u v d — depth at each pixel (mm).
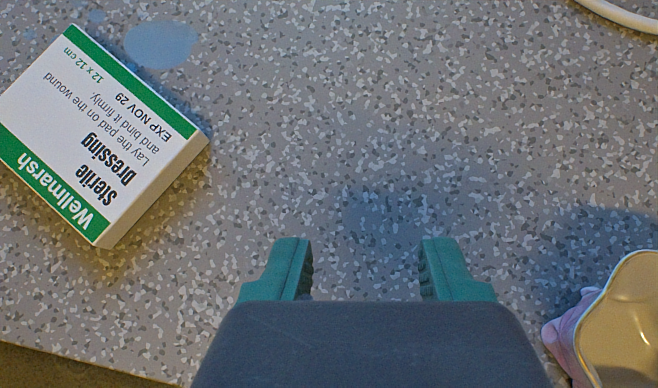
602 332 237
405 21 283
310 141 273
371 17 284
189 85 281
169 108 259
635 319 237
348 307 59
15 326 261
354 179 268
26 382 1139
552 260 257
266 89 279
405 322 56
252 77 280
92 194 252
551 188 263
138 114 259
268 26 285
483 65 277
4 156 257
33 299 263
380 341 52
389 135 272
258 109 277
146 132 257
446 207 264
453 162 268
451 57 278
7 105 262
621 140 266
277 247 165
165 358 255
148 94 260
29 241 269
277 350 51
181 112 278
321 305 59
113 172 254
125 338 258
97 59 265
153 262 264
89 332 259
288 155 272
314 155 271
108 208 250
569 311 238
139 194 252
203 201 269
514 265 257
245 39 285
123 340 258
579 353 183
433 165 268
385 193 266
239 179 270
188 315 259
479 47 279
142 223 268
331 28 284
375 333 54
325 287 259
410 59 279
